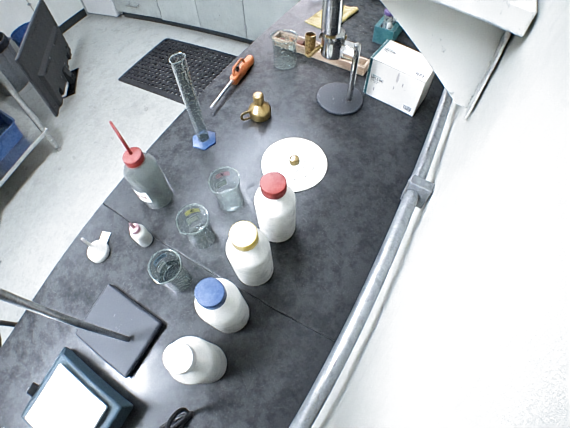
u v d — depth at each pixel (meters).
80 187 1.833
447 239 0.241
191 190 0.729
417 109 0.831
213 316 0.473
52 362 0.547
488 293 0.125
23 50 1.655
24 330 0.576
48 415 0.436
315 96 0.858
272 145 0.776
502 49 0.268
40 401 0.446
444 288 0.191
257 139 0.792
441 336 0.155
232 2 2.056
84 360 0.553
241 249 0.493
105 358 0.541
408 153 0.762
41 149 2.007
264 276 0.590
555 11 0.159
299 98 0.855
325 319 0.590
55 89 2.023
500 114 0.222
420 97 0.766
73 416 0.438
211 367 0.451
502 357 0.089
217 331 0.584
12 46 2.381
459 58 0.325
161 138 0.806
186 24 2.540
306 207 0.700
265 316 0.596
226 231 0.679
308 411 0.313
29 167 1.936
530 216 0.115
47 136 1.836
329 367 0.336
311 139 0.787
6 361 0.542
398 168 0.742
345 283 0.621
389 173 0.736
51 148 2.003
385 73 0.767
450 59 0.333
